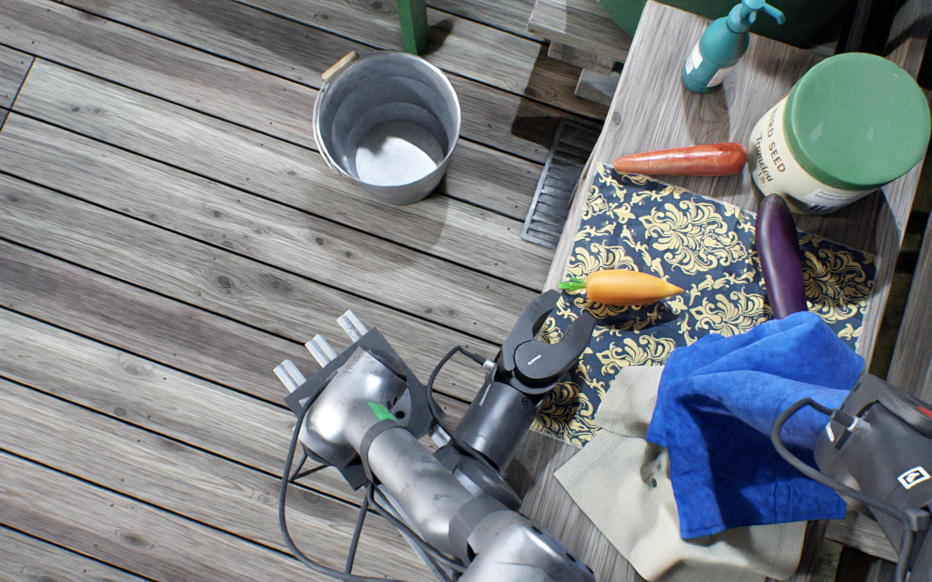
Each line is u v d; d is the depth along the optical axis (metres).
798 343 0.842
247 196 1.759
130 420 1.675
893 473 0.477
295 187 1.763
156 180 1.763
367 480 0.851
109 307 1.715
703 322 0.907
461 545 0.483
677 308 0.911
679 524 0.832
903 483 0.462
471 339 1.710
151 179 1.763
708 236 0.926
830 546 1.657
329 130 1.570
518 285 1.746
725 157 0.899
